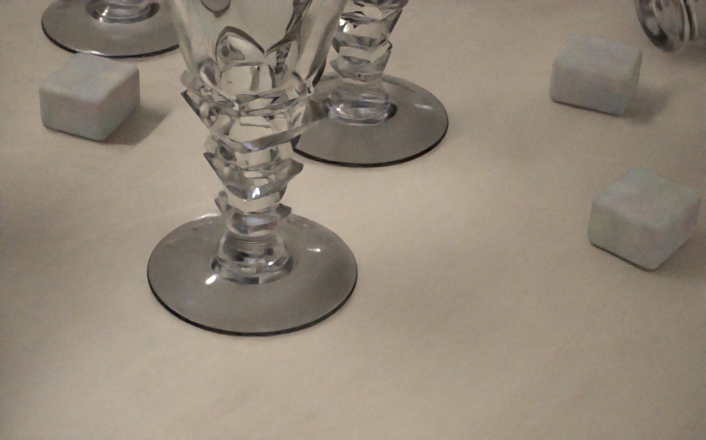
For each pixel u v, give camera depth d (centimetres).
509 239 63.9
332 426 54.4
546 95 73.4
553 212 65.6
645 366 57.7
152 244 62.5
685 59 77.0
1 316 58.3
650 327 59.6
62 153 67.6
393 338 58.4
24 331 57.7
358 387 56.1
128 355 56.9
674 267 62.8
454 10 80.0
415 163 68.1
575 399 56.0
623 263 62.9
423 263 62.3
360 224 64.3
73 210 64.1
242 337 58.1
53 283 60.1
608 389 56.6
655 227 61.2
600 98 71.8
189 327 58.4
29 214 63.8
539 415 55.3
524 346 58.4
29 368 56.0
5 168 66.4
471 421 54.9
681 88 74.6
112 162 67.2
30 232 62.8
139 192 65.4
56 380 55.6
